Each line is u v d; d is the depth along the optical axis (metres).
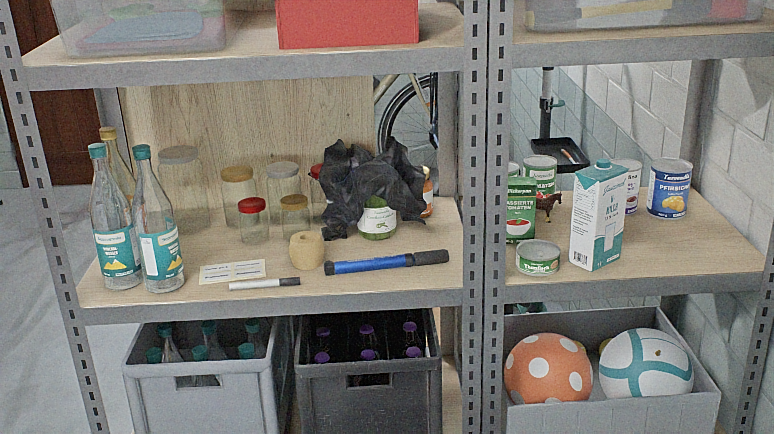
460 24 1.429
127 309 1.449
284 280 1.479
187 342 1.967
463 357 1.520
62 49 1.360
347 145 1.825
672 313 2.016
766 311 1.501
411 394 1.590
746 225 1.623
